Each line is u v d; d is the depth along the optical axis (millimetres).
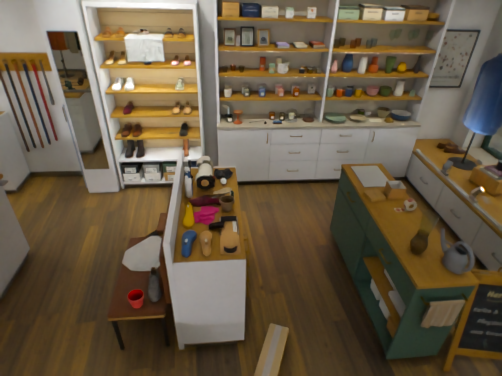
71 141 4449
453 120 4855
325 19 3691
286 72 4026
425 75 4143
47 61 3883
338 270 3413
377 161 4641
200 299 2367
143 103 4253
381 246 2586
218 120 4179
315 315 2969
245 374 2526
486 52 4292
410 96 4339
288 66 4073
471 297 2351
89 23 3425
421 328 2393
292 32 3984
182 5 3402
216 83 3930
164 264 2179
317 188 4645
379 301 2991
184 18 3783
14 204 4134
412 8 3740
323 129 4295
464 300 2173
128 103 4198
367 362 2633
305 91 4367
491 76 3701
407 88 4508
